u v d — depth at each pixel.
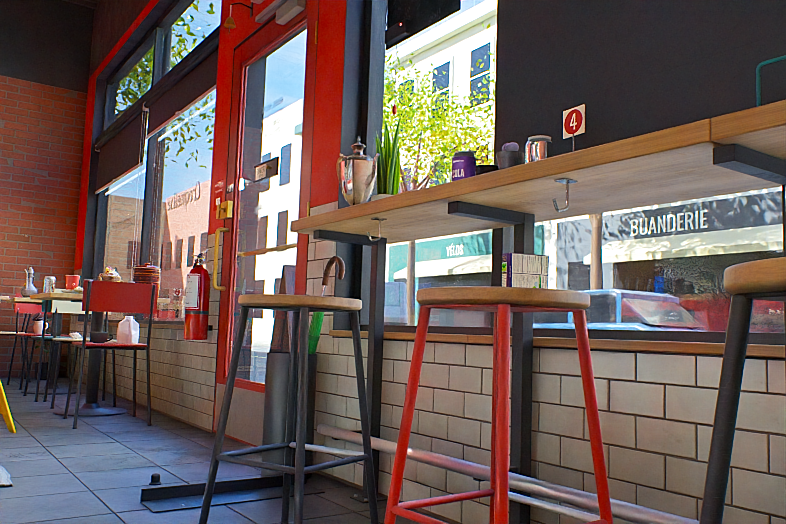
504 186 1.568
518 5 2.169
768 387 1.383
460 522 2.089
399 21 2.706
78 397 3.792
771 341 1.473
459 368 2.150
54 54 7.278
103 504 2.220
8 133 6.986
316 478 2.716
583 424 1.750
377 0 2.952
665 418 1.566
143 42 6.040
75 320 7.000
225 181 3.907
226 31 4.092
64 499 2.265
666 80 1.710
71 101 7.344
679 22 1.695
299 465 1.643
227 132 3.944
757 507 1.382
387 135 2.495
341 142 2.868
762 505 1.374
